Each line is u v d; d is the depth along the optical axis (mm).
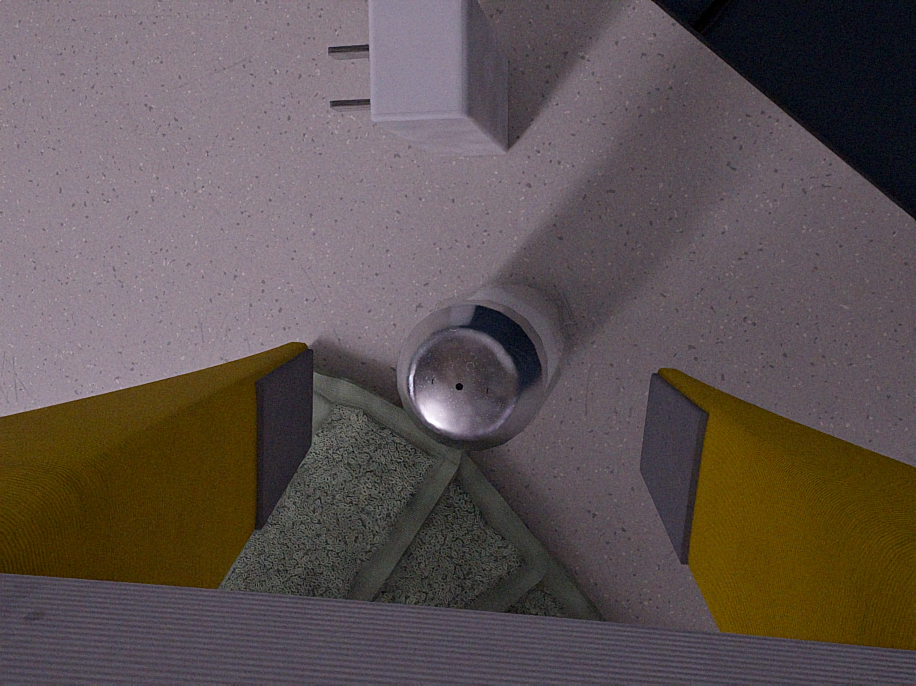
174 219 243
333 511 222
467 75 153
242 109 232
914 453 202
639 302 213
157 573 72
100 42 240
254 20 228
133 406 77
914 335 199
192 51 234
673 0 464
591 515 225
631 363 216
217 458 86
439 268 225
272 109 230
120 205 247
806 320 204
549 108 212
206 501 84
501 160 217
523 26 210
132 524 66
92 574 59
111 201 247
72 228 252
